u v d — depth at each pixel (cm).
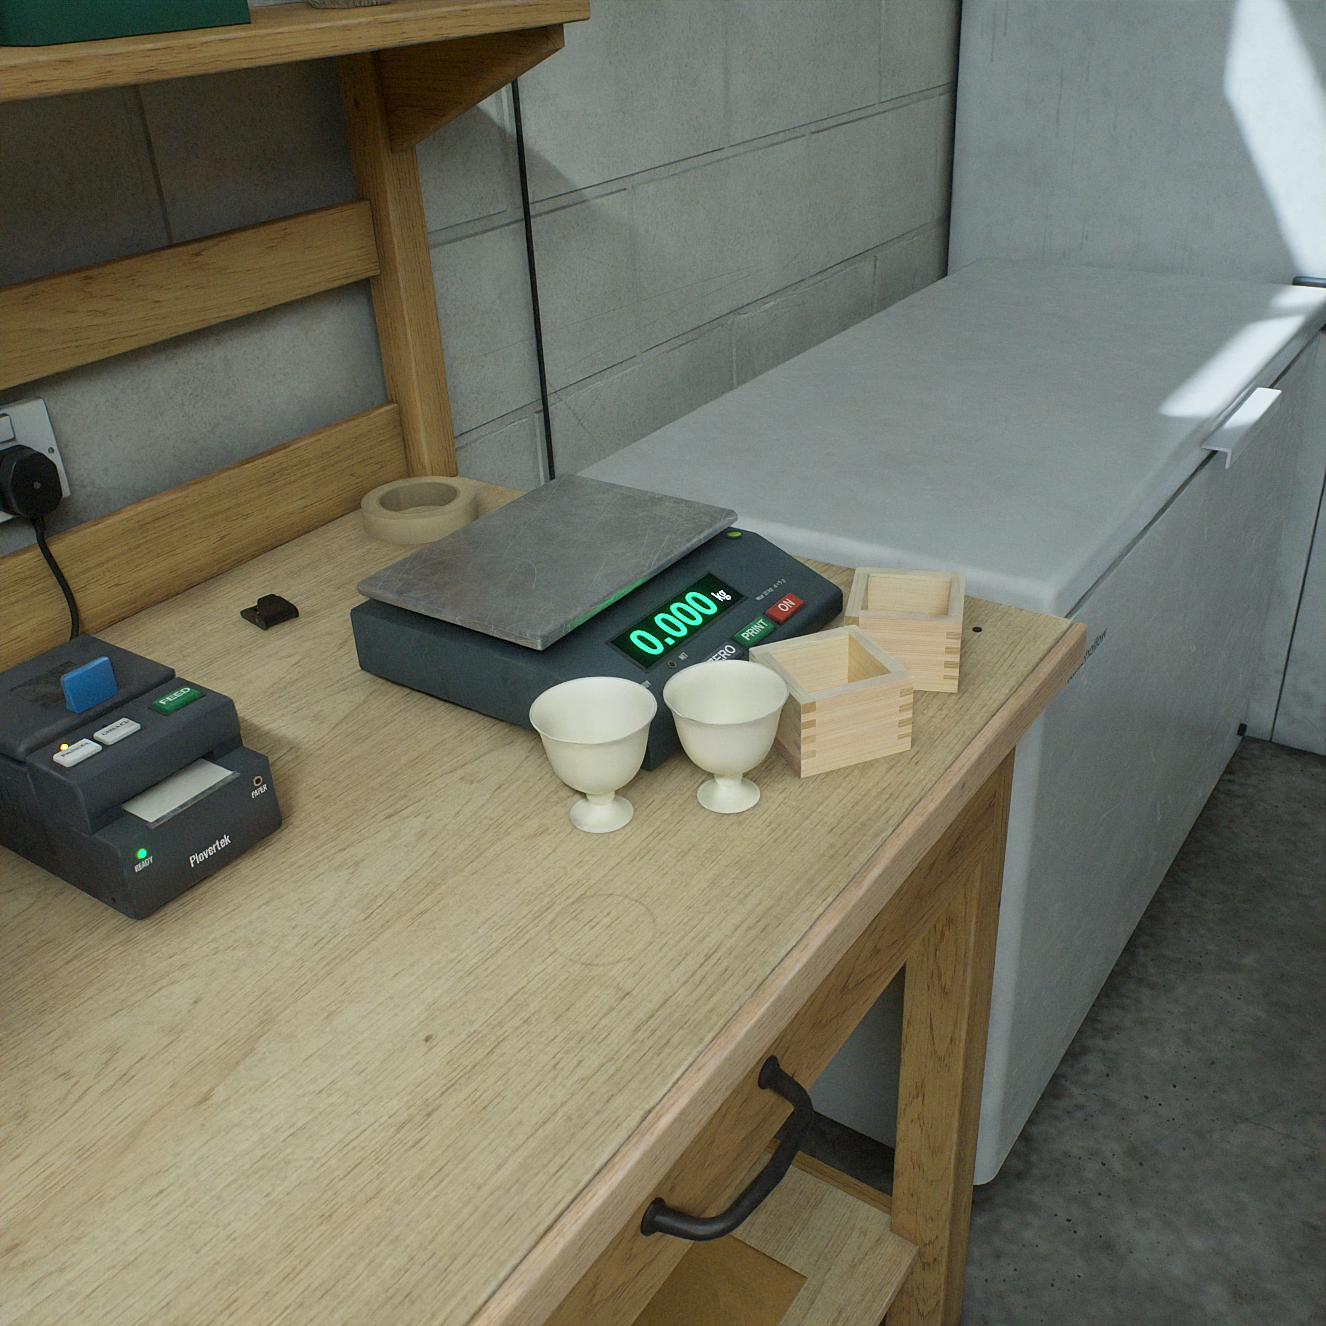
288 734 97.1
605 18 153.0
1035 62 221.1
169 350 116.7
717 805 86.3
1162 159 216.2
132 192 110.2
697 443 157.8
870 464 149.1
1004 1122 158.6
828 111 199.0
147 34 84.8
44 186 104.0
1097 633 138.1
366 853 84.1
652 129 165.2
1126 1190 164.6
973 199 237.0
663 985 72.4
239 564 123.6
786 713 88.9
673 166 171.2
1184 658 179.6
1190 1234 158.8
